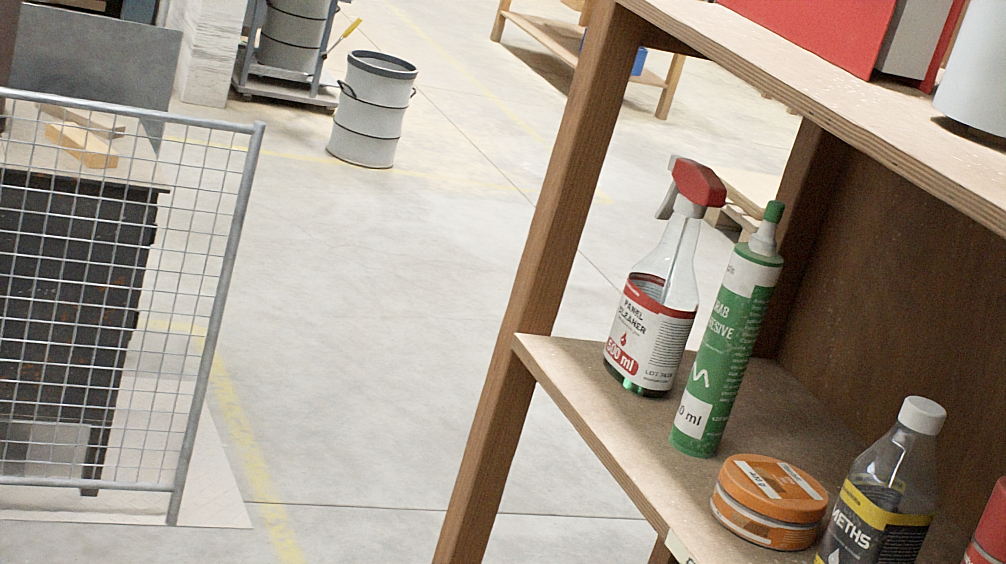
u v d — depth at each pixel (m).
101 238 3.311
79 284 3.337
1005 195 1.038
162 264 5.017
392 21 9.900
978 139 1.225
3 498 3.460
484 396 1.714
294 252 5.452
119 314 3.400
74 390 3.437
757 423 1.598
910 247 1.602
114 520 3.499
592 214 6.943
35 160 3.242
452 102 8.247
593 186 1.614
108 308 3.385
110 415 3.495
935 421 1.182
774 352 1.803
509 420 1.701
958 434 1.505
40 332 3.351
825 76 1.319
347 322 4.980
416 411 4.490
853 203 1.698
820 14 1.421
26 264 3.275
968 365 1.503
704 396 1.454
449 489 4.090
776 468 1.388
